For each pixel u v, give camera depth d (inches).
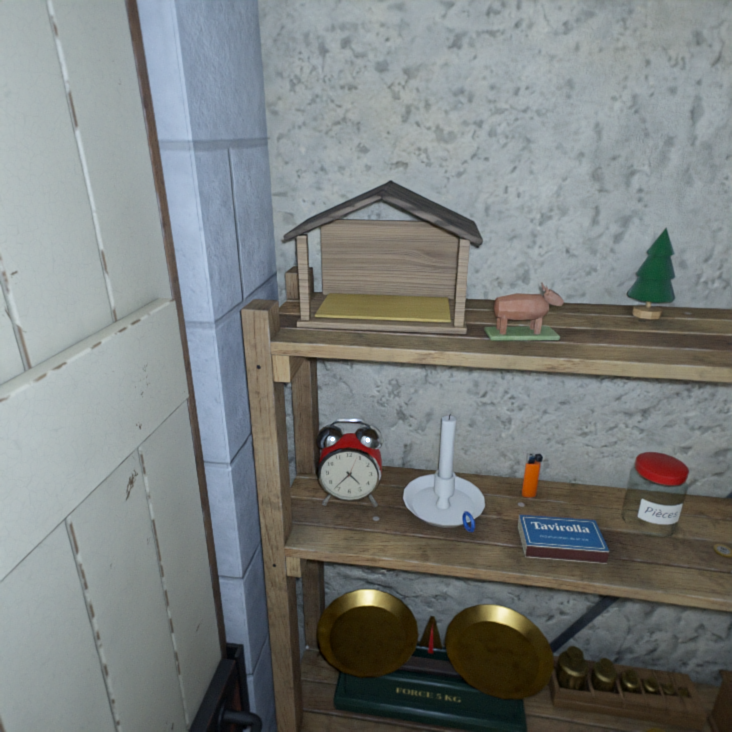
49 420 16.07
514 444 36.76
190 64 22.00
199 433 27.96
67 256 17.54
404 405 36.84
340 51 29.15
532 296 25.85
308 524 32.80
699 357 24.30
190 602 28.22
